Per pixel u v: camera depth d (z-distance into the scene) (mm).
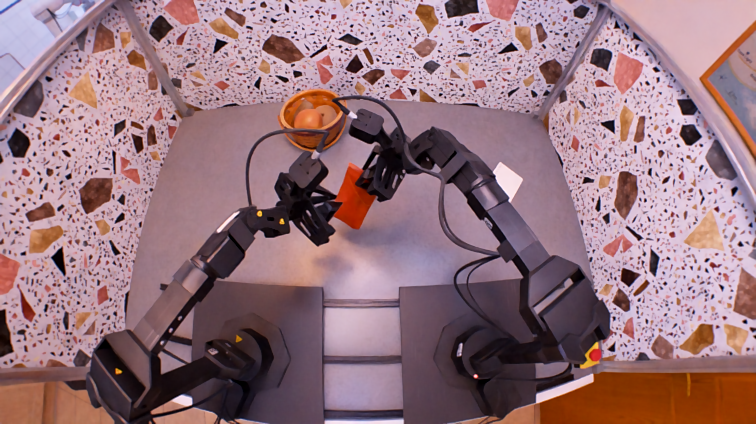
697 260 350
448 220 807
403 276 727
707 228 329
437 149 394
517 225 325
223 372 403
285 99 972
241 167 842
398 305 672
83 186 448
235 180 820
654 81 446
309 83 912
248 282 686
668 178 448
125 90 570
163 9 518
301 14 656
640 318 507
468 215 818
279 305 644
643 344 473
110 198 561
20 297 232
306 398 546
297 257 729
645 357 453
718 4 308
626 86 554
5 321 187
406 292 683
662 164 465
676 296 398
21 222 254
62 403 793
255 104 972
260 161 856
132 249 659
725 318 251
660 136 462
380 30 730
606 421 687
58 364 286
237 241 335
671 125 419
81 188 441
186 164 836
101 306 482
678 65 342
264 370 531
